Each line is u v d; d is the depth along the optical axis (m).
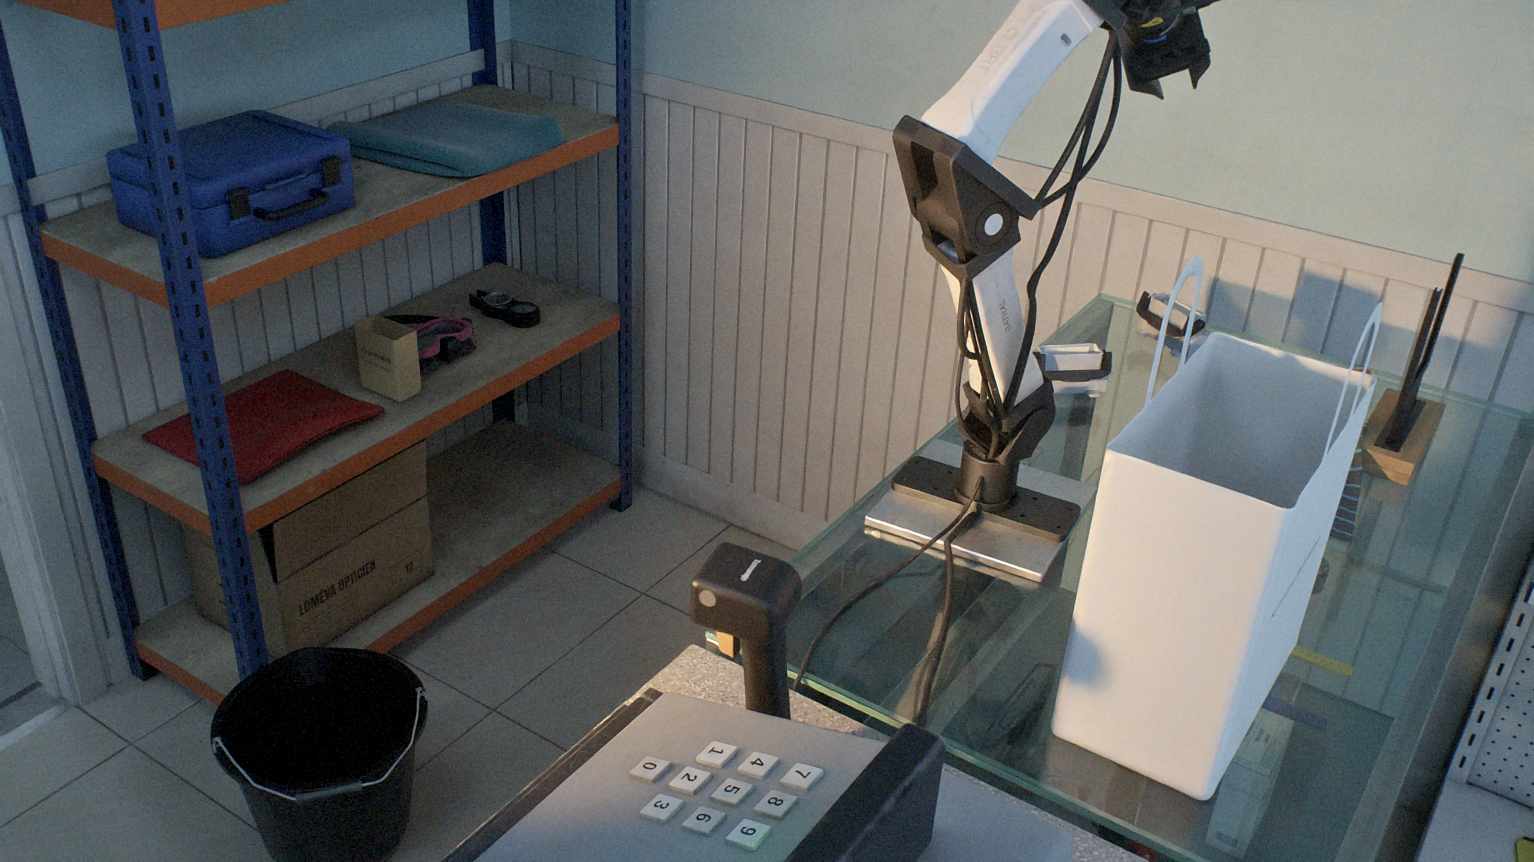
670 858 0.885
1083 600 1.151
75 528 2.471
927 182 1.300
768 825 0.897
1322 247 2.167
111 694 2.625
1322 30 2.047
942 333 2.651
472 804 2.414
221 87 2.429
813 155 2.657
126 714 2.580
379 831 2.222
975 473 1.486
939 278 2.605
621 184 2.806
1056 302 2.483
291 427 2.406
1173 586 1.097
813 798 0.914
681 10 2.697
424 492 2.705
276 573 2.446
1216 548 1.061
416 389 2.607
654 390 3.165
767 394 2.971
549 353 2.792
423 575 2.784
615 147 2.939
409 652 2.758
